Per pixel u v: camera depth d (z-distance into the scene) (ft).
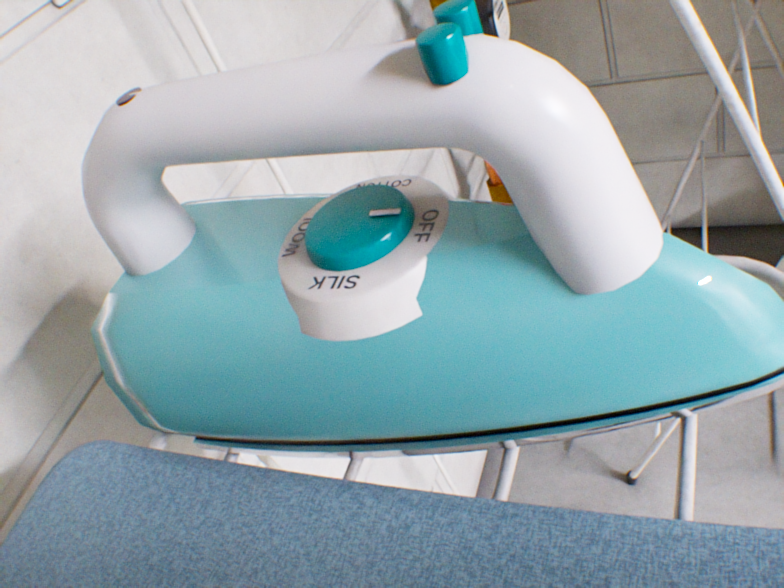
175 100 0.653
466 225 0.695
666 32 3.776
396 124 0.561
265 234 0.826
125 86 1.533
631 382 0.686
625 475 3.620
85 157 0.764
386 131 0.570
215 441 0.916
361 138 0.586
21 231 1.287
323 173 2.356
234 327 0.762
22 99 1.280
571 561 0.589
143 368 0.850
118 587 0.739
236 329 0.762
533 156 0.537
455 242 0.681
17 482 1.274
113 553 0.779
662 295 0.632
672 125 4.230
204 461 0.850
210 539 0.747
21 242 1.288
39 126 1.320
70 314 1.399
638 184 0.592
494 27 2.647
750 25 3.284
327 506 0.727
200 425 0.888
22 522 0.873
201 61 1.776
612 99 4.235
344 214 0.750
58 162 1.367
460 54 0.508
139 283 0.854
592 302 0.645
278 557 0.700
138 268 0.858
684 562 0.551
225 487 0.797
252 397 0.805
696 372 0.673
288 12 2.150
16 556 0.829
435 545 0.649
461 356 0.694
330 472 2.383
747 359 0.661
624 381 0.686
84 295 1.434
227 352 0.781
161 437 0.997
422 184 0.777
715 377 0.675
